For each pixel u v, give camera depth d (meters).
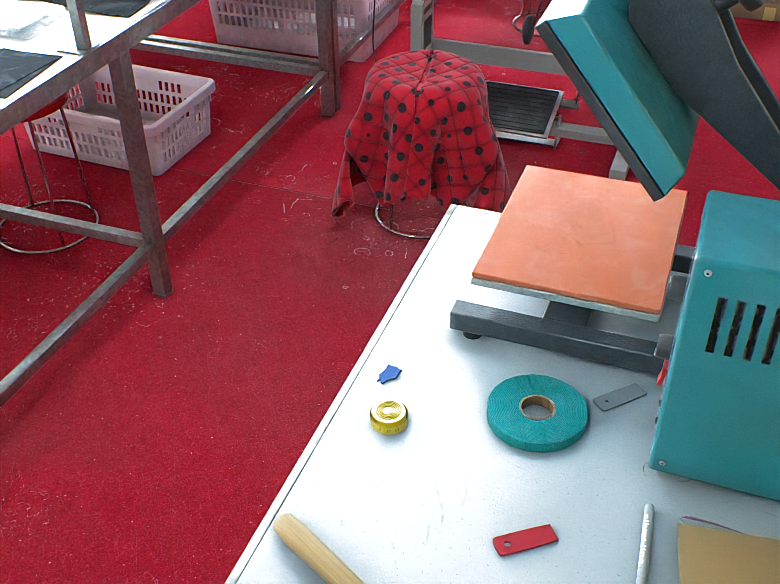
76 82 2.108
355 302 2.648
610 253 1.243
